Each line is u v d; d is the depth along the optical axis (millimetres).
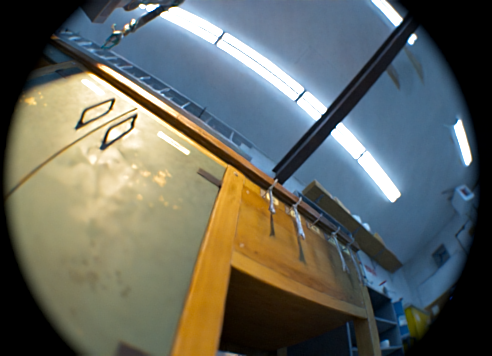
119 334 198
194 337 266
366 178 3114
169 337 243
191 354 238
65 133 358
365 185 3177
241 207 618
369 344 488
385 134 2716
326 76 2451
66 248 229
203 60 2496
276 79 2480
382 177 2979
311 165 3108
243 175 758
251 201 675
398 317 1212
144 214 385
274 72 2437
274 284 469
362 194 3265
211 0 2037
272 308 579
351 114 2658
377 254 2899
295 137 2925
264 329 677
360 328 576
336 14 1964
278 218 704
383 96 2440
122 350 180
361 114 2634
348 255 860
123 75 1843
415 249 3883
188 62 2516
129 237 329
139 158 483
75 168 332
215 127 2468
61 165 308
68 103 416
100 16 503
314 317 610
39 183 248
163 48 2414
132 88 649
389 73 2246
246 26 2223
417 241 3746
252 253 506
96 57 1716
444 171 2816
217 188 605
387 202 3295
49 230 222
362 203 3351
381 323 991
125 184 402
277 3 2007
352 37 2100
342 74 2400
